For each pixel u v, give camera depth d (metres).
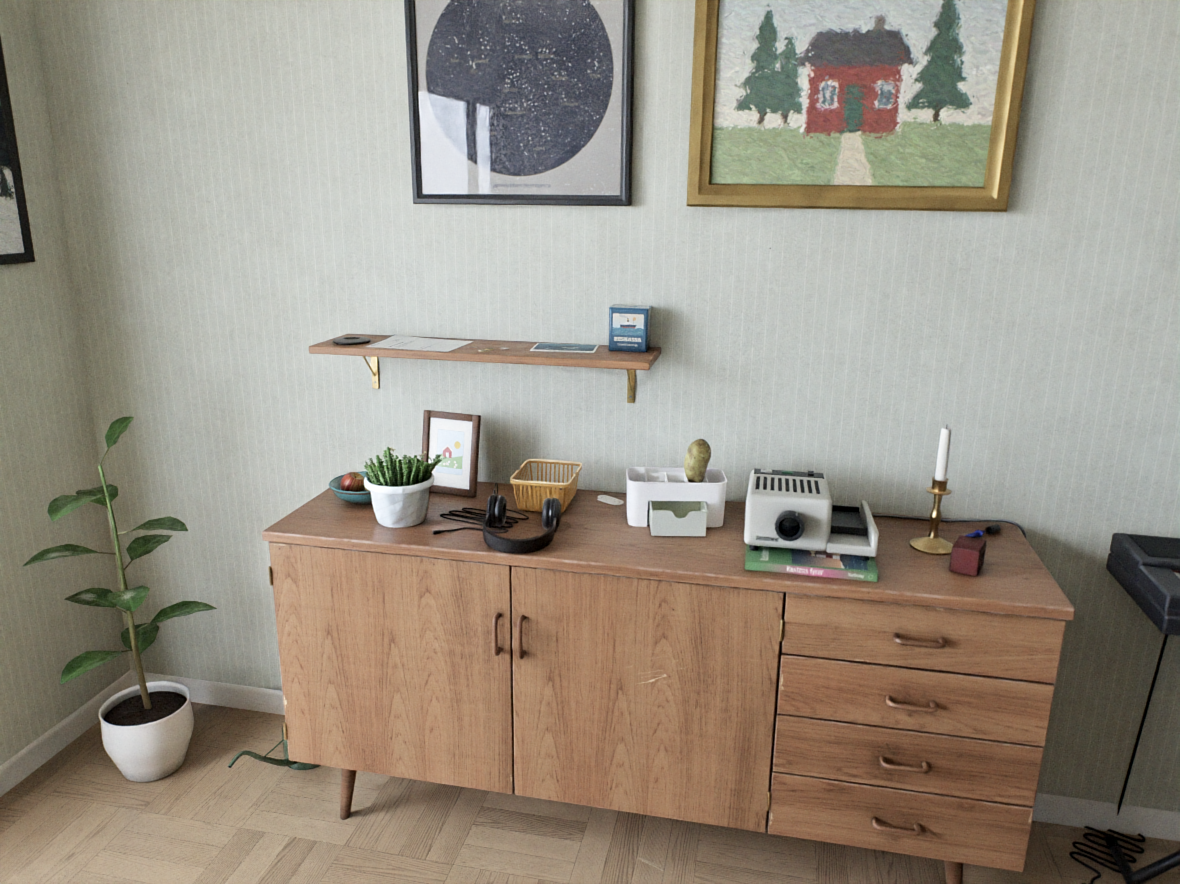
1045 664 1.629
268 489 2.416
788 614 1.710
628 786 1.890
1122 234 1.817
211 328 2.322
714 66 1.868
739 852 2.077
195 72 2.146
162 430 2.438
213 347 2.336
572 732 1.884
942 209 1.842
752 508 1.750
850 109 1.844
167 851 2.064
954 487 2.024
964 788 1.728
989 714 1.677
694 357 2.072
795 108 1.865
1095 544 1.991
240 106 2.145
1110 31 1.729
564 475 2.220
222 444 2.409
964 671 1.665
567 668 1.846
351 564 1.891
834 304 1.973
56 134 2.269
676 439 2.133
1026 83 1.782
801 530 1.693
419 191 2.084
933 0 1.760
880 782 1.762
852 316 1.972
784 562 1.727
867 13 1.790
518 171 2.028
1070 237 1.838
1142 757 2.097
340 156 2.125
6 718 2.252
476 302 2.149
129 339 2.384
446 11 1.967
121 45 2.168
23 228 2.179
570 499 2.107
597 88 1.943
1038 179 1.823
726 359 2.057
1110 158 1.786
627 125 1.942
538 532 1.915
